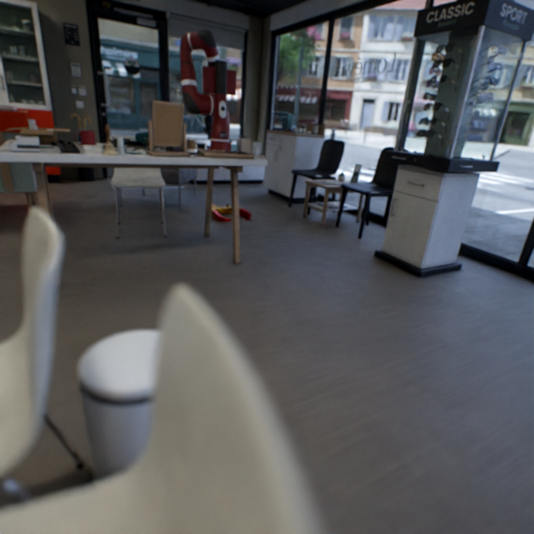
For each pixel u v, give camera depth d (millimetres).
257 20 5677
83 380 805
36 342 507
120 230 3183
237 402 319
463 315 2194
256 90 6075
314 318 2012
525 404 1493
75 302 1964
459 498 1080
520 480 1155
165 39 5196
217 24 5411
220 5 5266
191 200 4519
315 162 4713
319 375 1557
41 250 716
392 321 2053
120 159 1996
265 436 266
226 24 5478
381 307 2204
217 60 2454
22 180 3167
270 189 5311
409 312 2173
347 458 1179
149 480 518
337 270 2713
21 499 604
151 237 3074
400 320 2071
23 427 606
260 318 1964
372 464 1165
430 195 2591
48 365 606
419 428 1324
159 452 503
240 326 1872
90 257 2563
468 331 2017
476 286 2643
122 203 4094
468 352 1820
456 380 1602
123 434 822
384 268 2833
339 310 2124
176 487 445
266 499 239
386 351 1768
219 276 2437
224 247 2987
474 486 1122
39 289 486
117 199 2888
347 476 1118
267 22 5622
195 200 4537
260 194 5250
